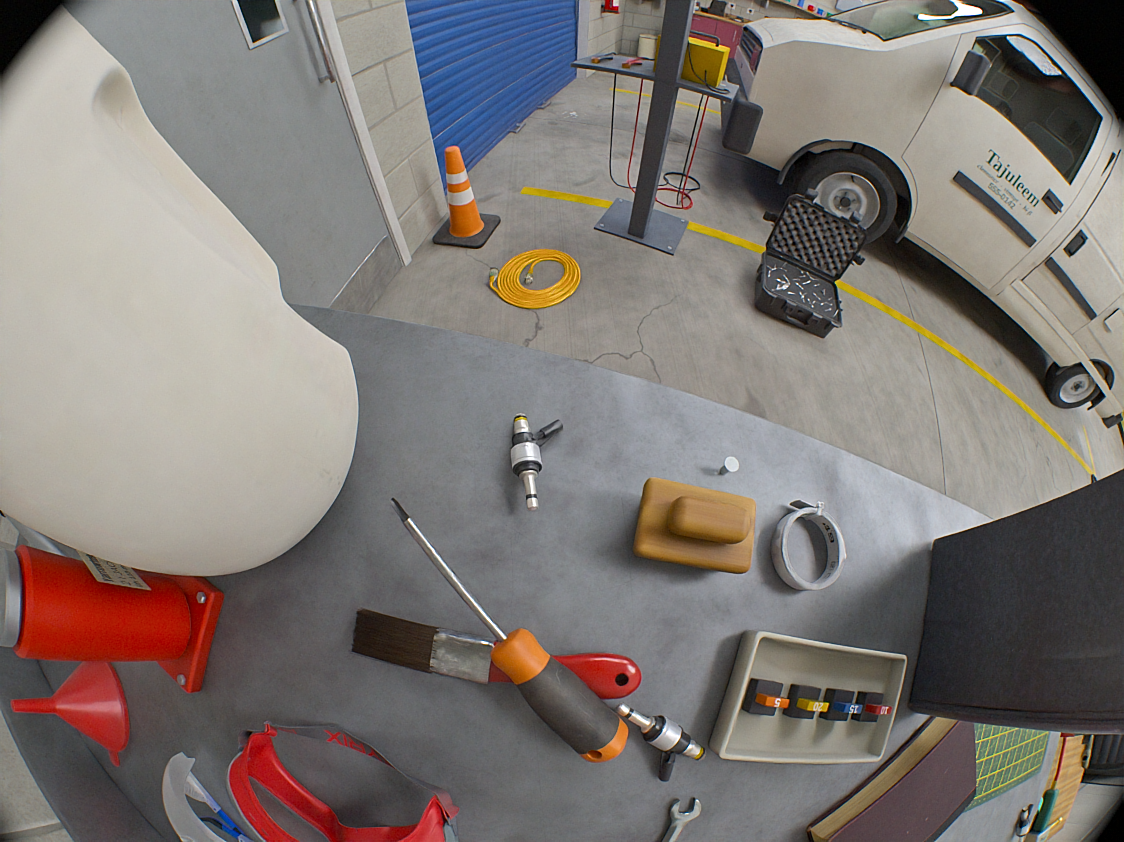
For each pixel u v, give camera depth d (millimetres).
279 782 176
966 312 1622
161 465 98
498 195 1765
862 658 214
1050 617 94
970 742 147
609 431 286
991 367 1453
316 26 475
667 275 1533
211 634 222
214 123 467
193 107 387
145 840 113
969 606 176
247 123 552
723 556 219
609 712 197
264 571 248
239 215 697
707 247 1617
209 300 99
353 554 254
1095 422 1356
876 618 228
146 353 79
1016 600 130
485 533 260
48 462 56
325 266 1115
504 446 282
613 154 1957
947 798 130
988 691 123
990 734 161
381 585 247
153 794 155
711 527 205
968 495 1159
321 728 200
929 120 712
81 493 72
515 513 265
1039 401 1384
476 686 224
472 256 1579
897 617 226
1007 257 958
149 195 62
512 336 1410
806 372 1365
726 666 225
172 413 96
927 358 1432
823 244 1278
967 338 1524
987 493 1157
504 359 309
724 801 188
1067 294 753
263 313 128
